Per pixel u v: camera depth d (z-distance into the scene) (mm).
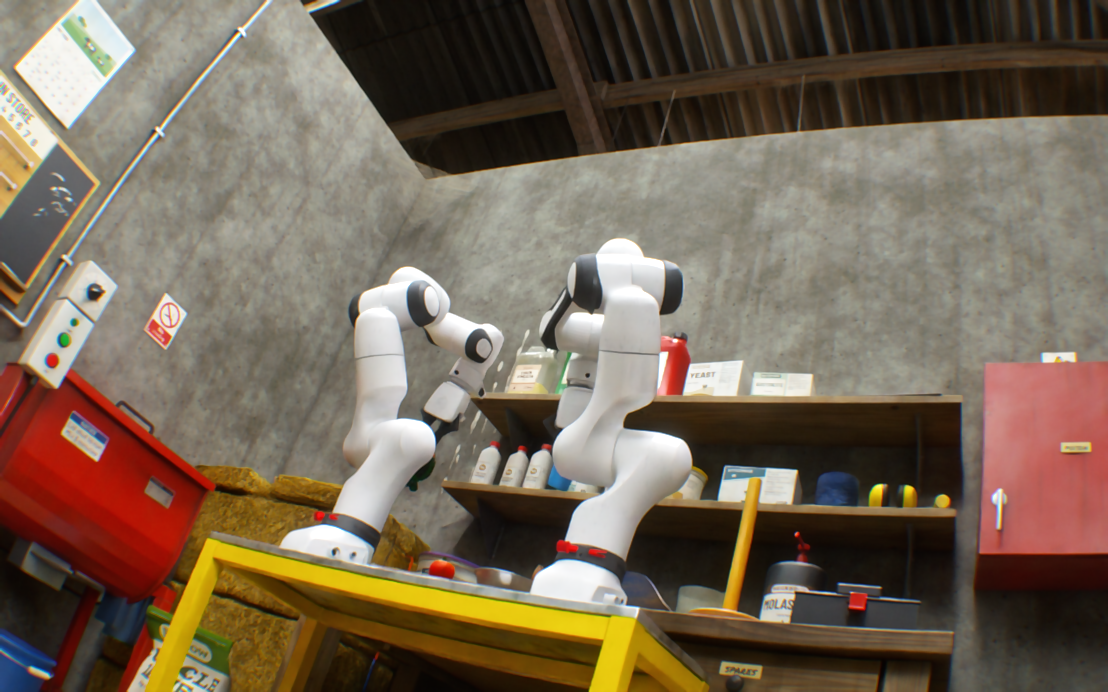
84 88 2352
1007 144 2587
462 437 2871
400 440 1656
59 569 1896
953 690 1666
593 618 1088
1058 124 2527
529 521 2507
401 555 2411
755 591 2078
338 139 3481
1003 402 1818
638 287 1483
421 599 1234
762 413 2194
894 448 2142
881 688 1284
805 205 2842
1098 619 1574
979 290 2306
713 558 2193
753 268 2771
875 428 2089
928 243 2501
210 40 2829
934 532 1823
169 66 2669
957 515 1936
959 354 2215
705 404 2242
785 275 2691
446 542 2619
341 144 3499
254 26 3022
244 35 2945
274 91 3139
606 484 1448
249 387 3041
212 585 1503
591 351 1894
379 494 1652
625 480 1382
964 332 2248
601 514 1357
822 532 1990
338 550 1537
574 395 1948
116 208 2505
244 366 3021
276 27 3128
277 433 3161
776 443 2306
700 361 2631
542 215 3443
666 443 1411
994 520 1657
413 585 1259
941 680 1353
